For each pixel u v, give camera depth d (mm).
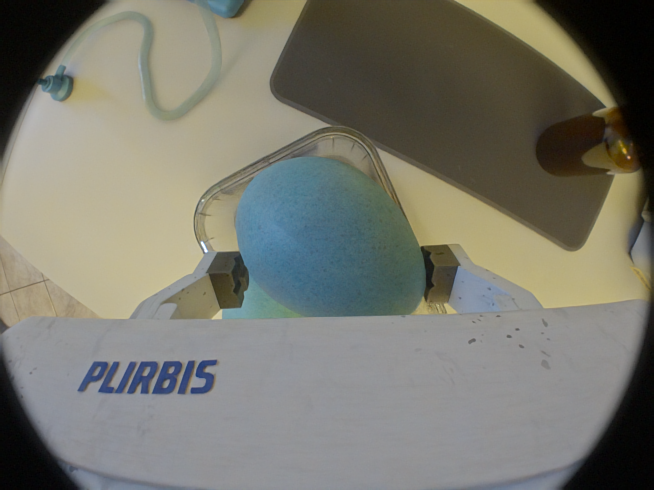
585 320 62
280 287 93
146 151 253
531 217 248
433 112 235
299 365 58
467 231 256
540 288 263
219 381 56
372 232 87
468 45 223
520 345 58
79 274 279
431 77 230
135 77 241
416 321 67
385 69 230
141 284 277
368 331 65
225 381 56
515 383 51
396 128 239
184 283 96
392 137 240
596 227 250
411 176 249
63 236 272
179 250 269
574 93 224
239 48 234
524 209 247
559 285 262
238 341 64
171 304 87
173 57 237
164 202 261
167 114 246
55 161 257
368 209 88
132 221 266
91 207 265
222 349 62
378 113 237
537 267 259
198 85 241
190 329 68
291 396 53
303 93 236
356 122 239
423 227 257
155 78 240
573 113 228
